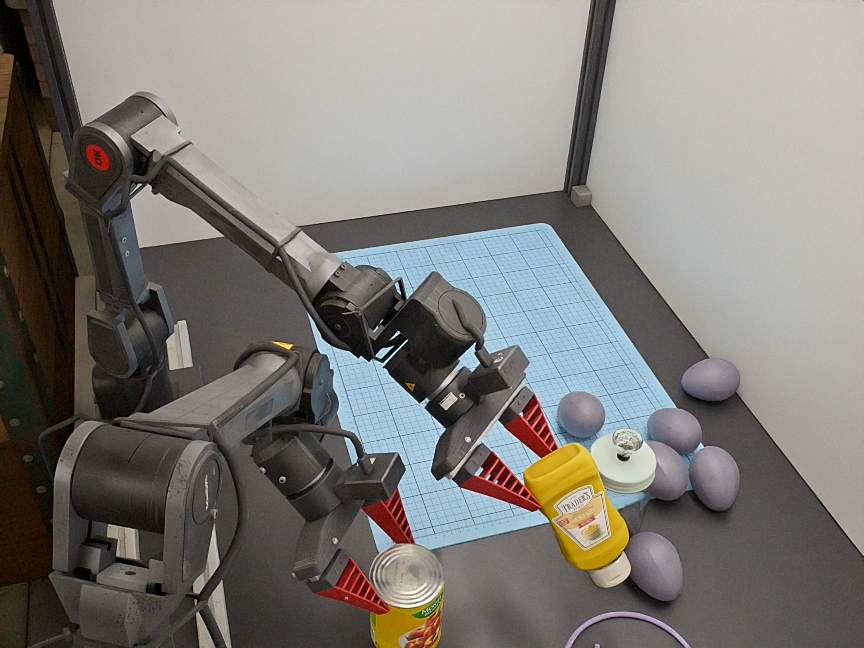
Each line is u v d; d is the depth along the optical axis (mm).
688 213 1303
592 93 1509
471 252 1491
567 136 1579
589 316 1373
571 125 1567
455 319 820
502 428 1190
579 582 1016
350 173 1500
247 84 1350
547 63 1475
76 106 1269
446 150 1525
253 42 1312
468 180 1578
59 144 3417
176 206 1445
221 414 582
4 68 1967
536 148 1576
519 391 929
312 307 849
